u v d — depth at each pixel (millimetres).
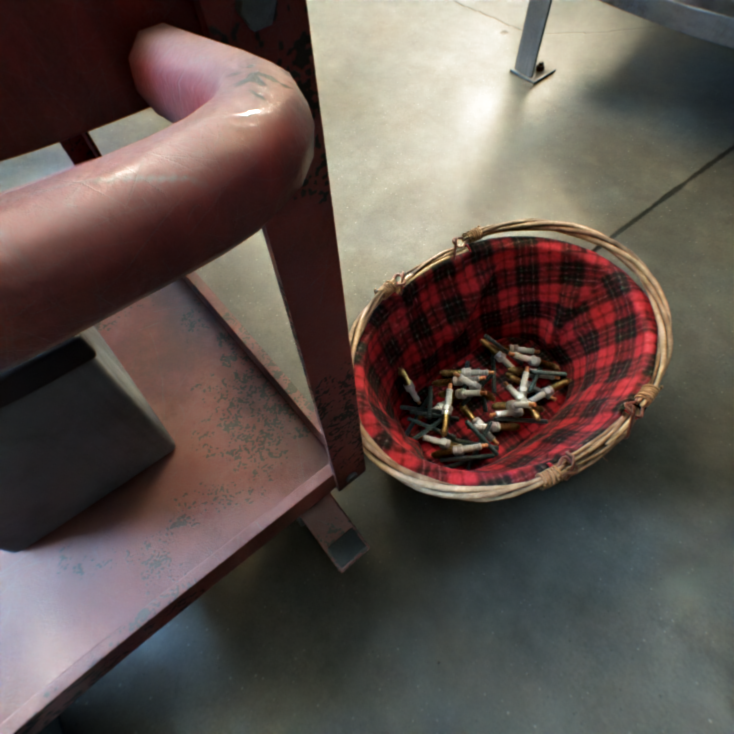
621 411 564
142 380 606
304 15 173
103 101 157
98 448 476
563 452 542
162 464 551
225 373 609
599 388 644
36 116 150
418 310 692
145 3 149
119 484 534
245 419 577
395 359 681
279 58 176
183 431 571
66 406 418
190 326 646
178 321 650
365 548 547
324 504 556
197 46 130
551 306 739
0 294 81
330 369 345
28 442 419
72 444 451
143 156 89
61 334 89
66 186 86
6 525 469
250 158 96
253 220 101
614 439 544
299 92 119
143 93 151
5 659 468
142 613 447
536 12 1083
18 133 150
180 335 639
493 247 696
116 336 640
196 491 535
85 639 470
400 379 707
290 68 181
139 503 530
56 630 475
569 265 697
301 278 260
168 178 89
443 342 733
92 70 151
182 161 90
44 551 509
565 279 709
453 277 696
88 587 491
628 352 638
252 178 97
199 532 514
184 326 646
